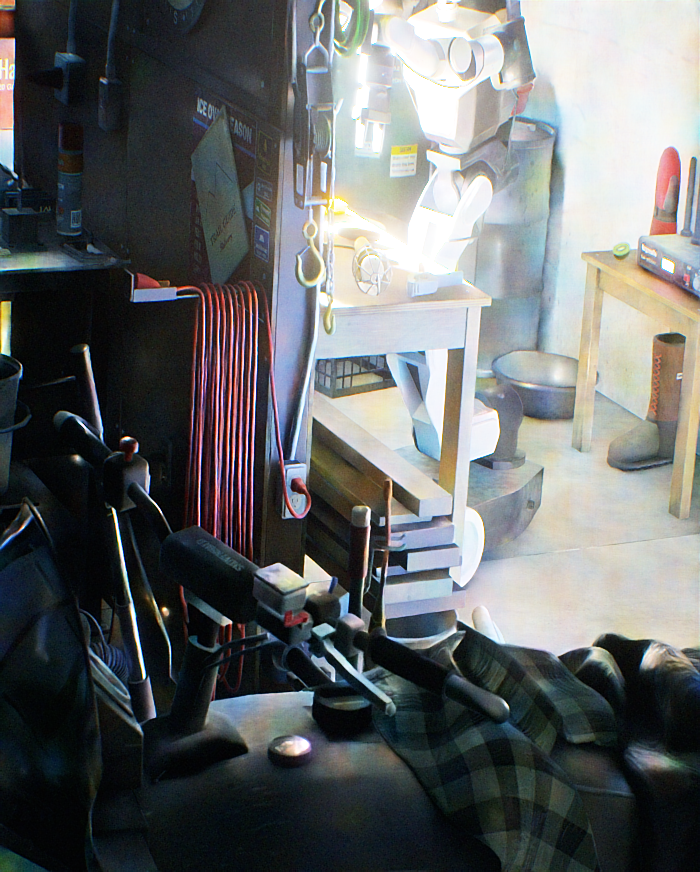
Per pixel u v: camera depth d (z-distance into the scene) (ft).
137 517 20.196
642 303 24.627
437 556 17.561
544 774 10.659
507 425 23.253
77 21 20.506
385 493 13.051
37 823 9.791
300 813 10.381
